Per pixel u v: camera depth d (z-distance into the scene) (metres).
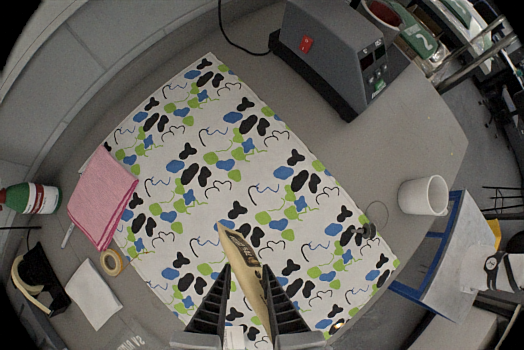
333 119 0.410
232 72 0.404
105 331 0.290
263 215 0.368
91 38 0.211
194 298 0.332
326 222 0.376
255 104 0.397
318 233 0.372
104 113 0.361
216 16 0.379
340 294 0.358
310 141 0.398
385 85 0.327
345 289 0.360
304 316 0.345
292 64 0.390
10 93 0.121
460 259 0.400
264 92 0.404
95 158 0.329
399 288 0.483
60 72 0.202
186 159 0.369
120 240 0.333
